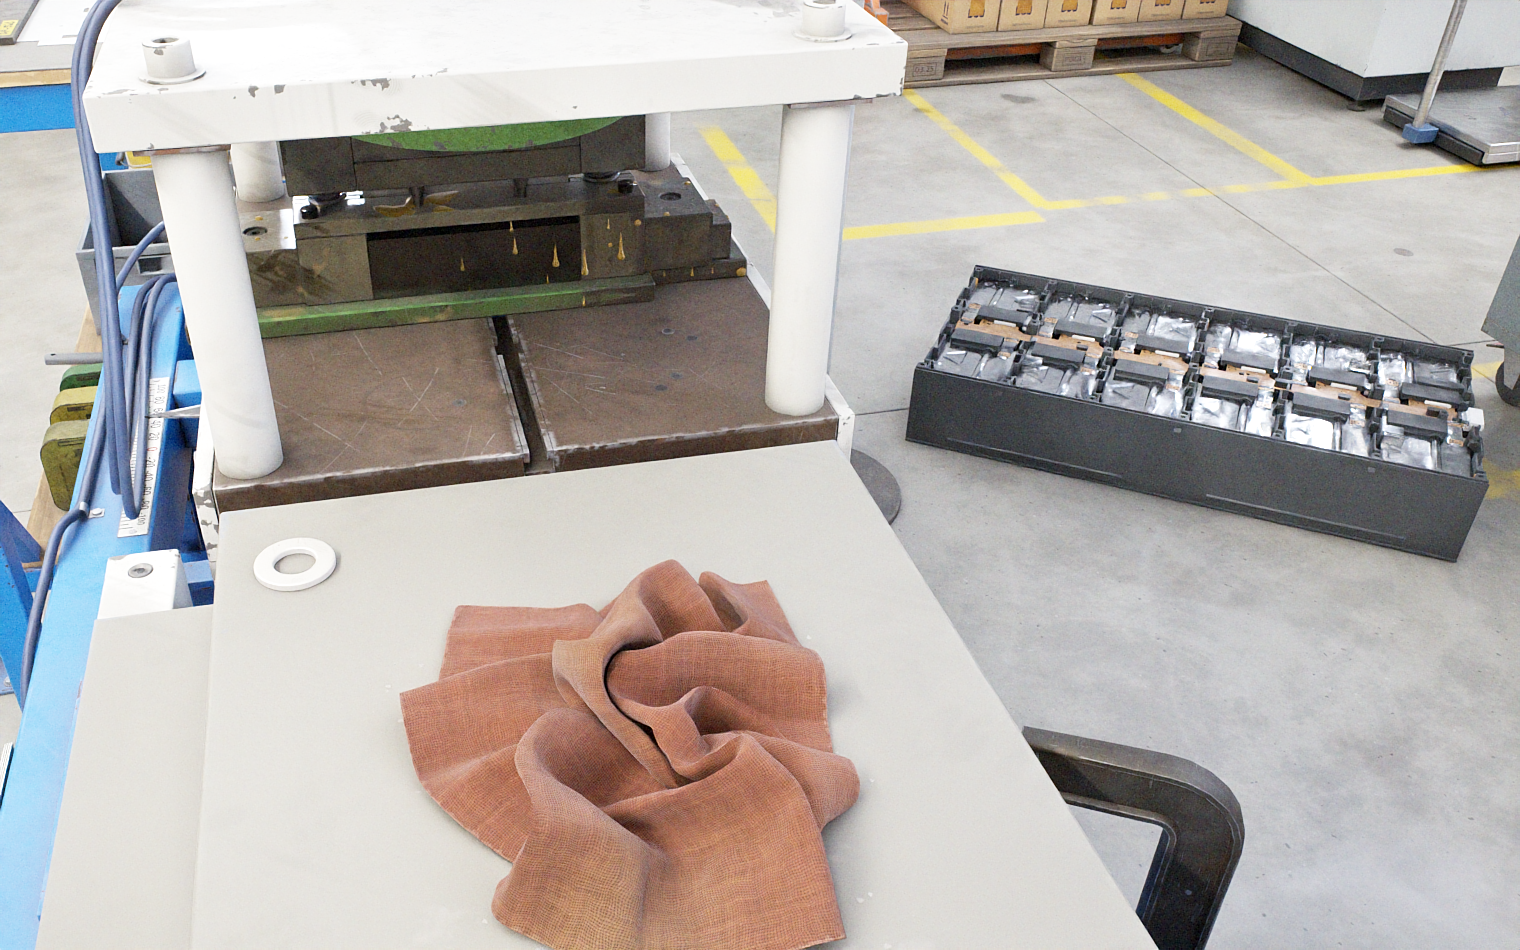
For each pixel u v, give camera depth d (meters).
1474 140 3.753
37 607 0.935
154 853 0.660
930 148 3.898
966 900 0.556
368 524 0.775
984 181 3.687
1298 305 3.064
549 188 1.051
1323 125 4.061
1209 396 2.452
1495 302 2.624
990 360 2.566
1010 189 3.639
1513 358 2.659
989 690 0.660
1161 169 3.762
